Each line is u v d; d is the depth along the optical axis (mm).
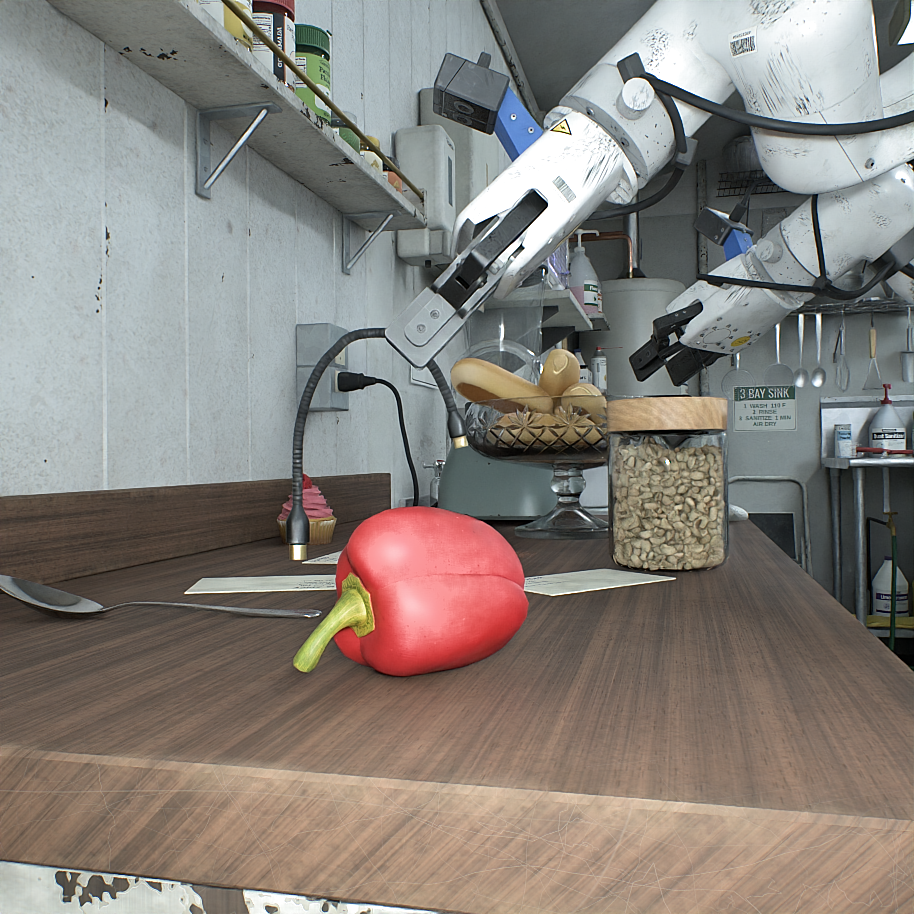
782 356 4442
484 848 258
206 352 979
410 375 1716
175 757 288
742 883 241
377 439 1532
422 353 546
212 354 991
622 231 4440
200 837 280
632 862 248
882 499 4326
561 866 252
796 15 467
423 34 1849
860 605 3707
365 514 1398
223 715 335
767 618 519
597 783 261
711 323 870
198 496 913
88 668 413
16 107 701
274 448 1141
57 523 705
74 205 767
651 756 284
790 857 238
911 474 4296
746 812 241
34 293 718
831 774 266
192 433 948
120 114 833
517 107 549
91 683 386
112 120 821
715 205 4525
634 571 735
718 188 4522
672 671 395
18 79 703
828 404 4378
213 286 996
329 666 412
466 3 2239
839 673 388
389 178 1373
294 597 618
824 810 240
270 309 1135
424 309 539
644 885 247
